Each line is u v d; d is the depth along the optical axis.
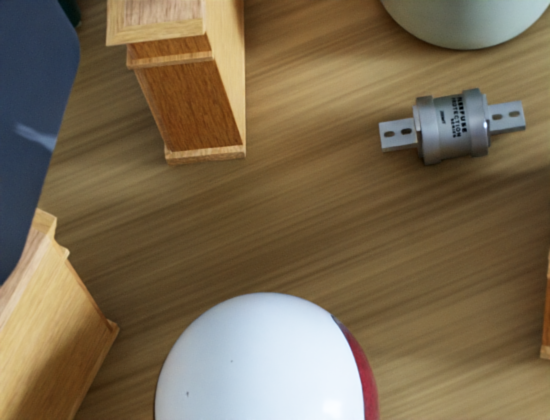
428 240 0.618
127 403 0.608
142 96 0.671
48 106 0.185
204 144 0.643
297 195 0.637
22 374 0.547
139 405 0.606
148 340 0.618
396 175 0.633
